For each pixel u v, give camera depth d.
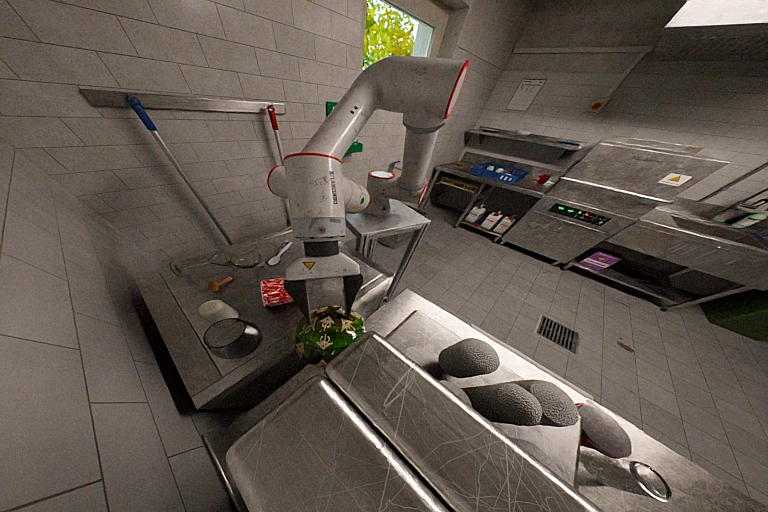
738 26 0.967
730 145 1.585
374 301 0.694
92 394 0.242
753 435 1.173
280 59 0.880
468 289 1.904
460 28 1.424
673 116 1.668
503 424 0.300
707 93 1.526
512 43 1.925
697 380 1.407
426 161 0.633
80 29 0.558
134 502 0.197
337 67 1.052
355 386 0.121
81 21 0.552
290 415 0.107
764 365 1.556
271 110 0.971
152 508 0.205
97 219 0.754
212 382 0.360
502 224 2.465
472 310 1.708
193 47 0.705
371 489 0.089
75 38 0.561
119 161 0.766
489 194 2.858
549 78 1.965
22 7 0.495
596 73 1.782
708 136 1.621
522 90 2.120
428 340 0.395
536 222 2.155
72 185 0.729
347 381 0.123
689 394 1.325
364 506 0.085
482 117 2.468
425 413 0.113
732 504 0.398
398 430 0.106
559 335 1.589
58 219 0.501
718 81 1.476
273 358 0.407
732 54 1.295
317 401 0.113
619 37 1.620
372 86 0.434
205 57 0.737
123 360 0.326
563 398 0.233
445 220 3.025
